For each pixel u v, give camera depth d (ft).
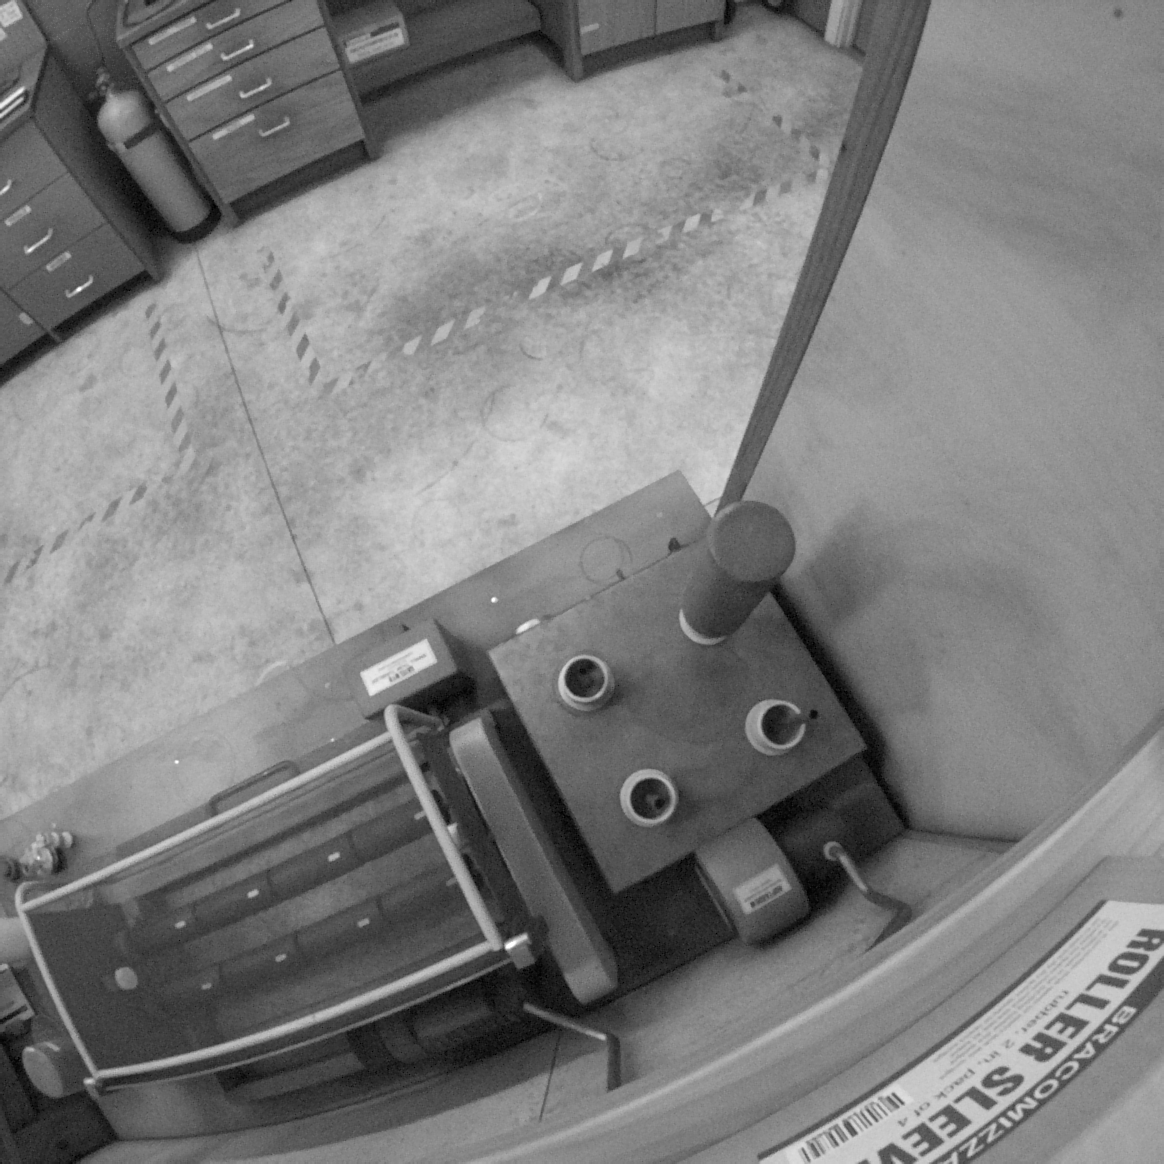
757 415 2.495
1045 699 1.597
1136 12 0.520
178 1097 2.573
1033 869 0.597
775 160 6.919
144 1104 2.542
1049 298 1.058
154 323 6.867
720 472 5.687
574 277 6.514
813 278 1.741
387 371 6.316
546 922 2.332
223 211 6.971
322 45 5.739
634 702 2.761
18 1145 1.850
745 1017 1.876
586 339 6.248
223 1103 2.570
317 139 6.723
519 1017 2.337
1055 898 0.582
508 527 5.675
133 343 6.804
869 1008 0.571
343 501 5.888
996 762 1.963
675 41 7.752
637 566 3.348
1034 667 1.596
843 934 2.111
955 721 2.123
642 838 2.578
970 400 1.411
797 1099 0.545
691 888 2.830
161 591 5.750
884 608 2.272
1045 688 1.580
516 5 7.335
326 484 5.960
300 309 6.692
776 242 6.496
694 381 6.005
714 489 5.639
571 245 6.665
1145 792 0.603
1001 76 0.857
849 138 1.317
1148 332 0.871
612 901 2.839
